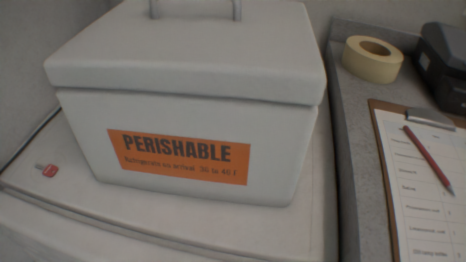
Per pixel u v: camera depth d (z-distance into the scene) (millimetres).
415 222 271
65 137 443
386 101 449
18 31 424
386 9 559
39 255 394
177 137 283
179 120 267
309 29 290
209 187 337
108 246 310
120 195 362
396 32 571
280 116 246
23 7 418
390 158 344
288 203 344
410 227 267
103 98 260
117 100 259
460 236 252
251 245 315
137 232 339
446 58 413
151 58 231
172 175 330
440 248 244
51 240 309
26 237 322
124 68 232
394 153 351
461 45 409
